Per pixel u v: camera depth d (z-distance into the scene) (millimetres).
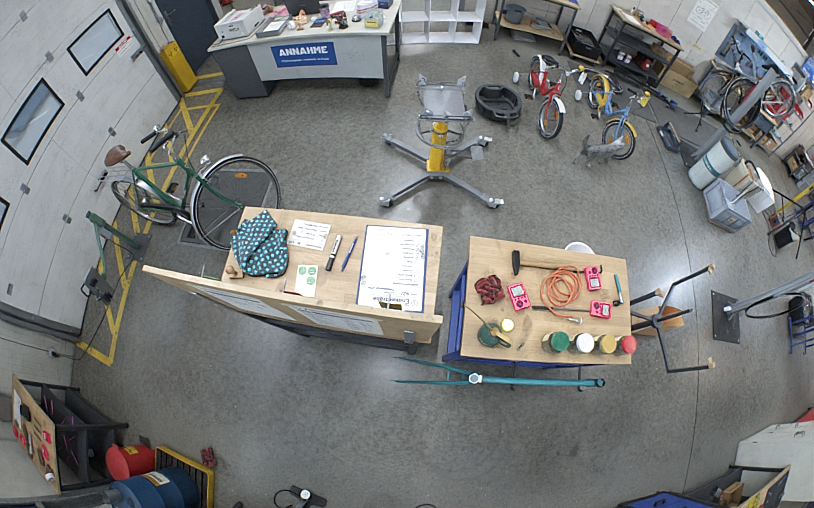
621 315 1139
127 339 1902
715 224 2266
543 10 2975
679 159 2572
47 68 926
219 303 912
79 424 1134
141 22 1829
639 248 2168
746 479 1058
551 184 2373
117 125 2062
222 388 1814
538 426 1728
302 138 2557
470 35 3191
